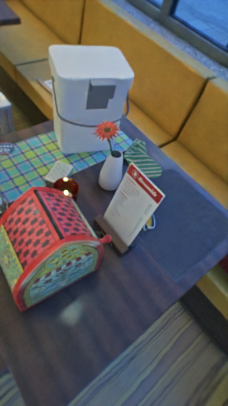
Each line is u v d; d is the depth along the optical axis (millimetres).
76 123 694
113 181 730
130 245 643
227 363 1242
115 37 1463
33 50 1678
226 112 1152
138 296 603
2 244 459
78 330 542
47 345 517
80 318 555
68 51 674
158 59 1309
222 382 1195
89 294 587
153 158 881
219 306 1004
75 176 777
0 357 727
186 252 691
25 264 414
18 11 1942
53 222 406
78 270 538
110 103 705
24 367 491
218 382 1192
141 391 1120
